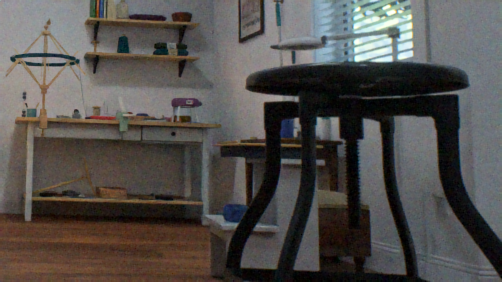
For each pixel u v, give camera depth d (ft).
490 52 8.033
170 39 17.647
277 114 4.058
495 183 7.815
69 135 15.283
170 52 16.919
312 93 3.397
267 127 4.101
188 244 11.914
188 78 17.546
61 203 16.777
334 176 10.474
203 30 17.759
